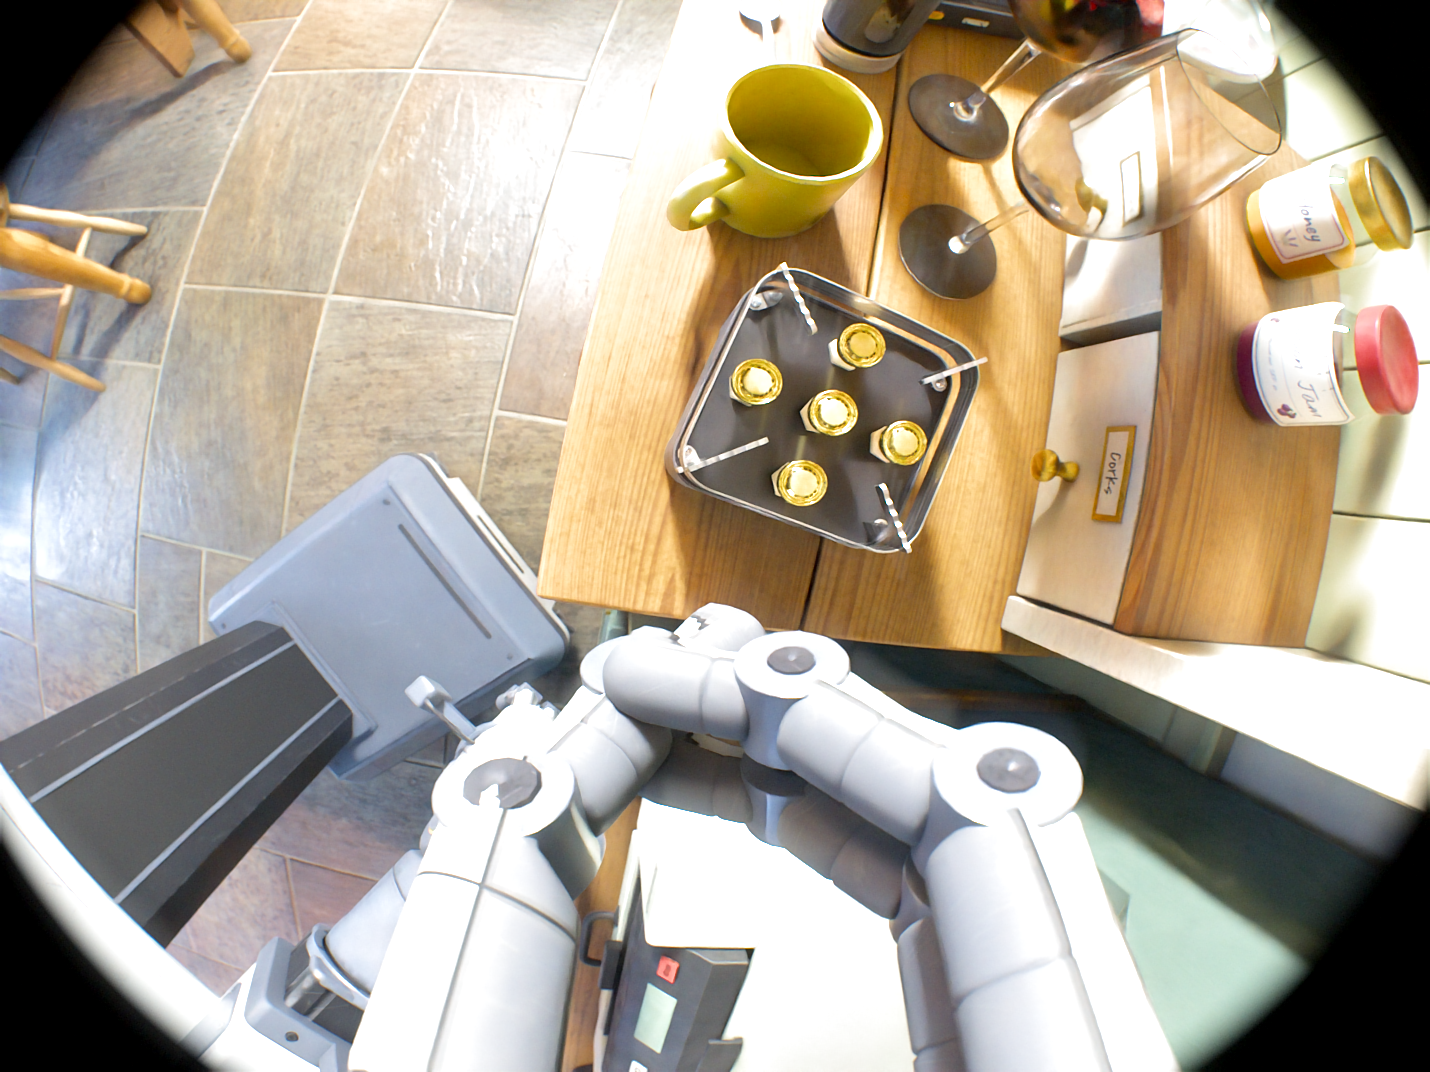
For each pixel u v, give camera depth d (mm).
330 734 831
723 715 85
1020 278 364
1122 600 278
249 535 1139
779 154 333
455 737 1229
